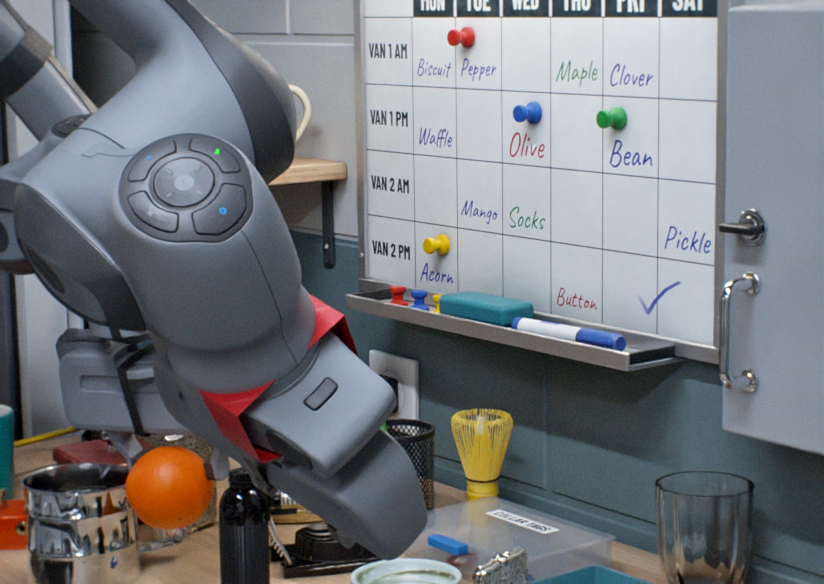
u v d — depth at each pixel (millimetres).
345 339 1040
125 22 1020
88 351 1557
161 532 1661
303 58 2059
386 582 1570
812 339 1397
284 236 953
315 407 1001
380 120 1928
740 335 1457
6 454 1854
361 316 2023
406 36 1875
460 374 1889
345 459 1001
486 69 1777
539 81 1716
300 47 2062
